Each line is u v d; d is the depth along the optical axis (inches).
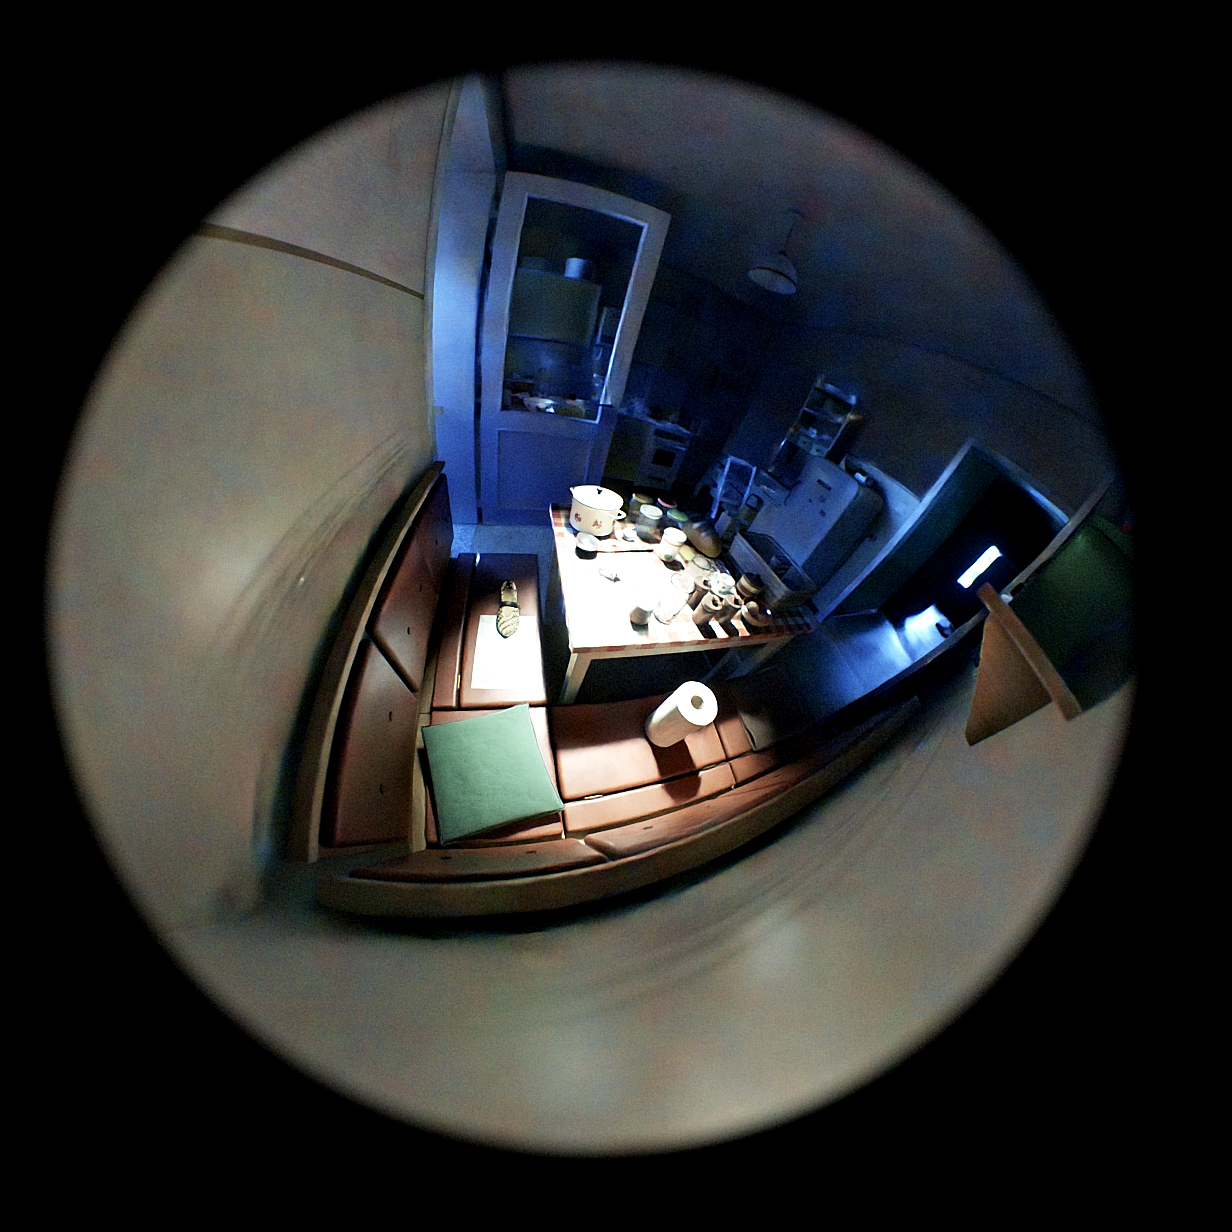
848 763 15.41
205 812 3.42
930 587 113.78
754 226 27.81
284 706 9.43
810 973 2.15
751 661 46.37
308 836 7.05
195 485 4.13
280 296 4.26
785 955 3.03
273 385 6.44
